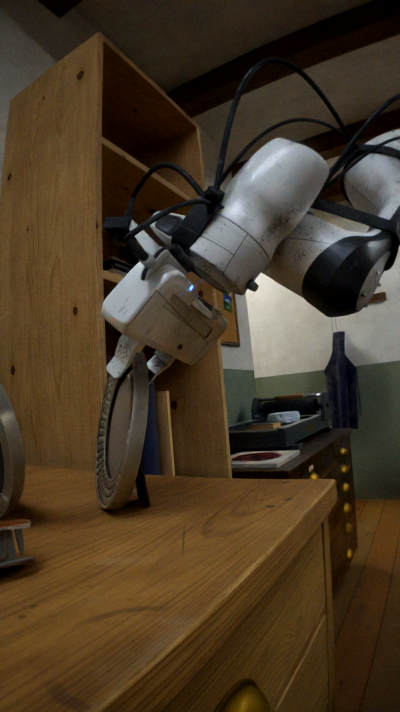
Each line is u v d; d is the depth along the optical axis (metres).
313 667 0.369
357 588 1.692
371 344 3.284
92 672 0.143
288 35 1.741
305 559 0.382
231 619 0.213
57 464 0.853
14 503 0.356
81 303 0.855
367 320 3.320
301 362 3.604
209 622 0.194
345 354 3.397
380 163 0.509
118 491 0.371
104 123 1.330
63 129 0.973
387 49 1.821
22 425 0.934
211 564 0.259
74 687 0.133
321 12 1.606
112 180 1.088
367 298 0.421
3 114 1.146
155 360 0.461
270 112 2.363
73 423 0.834
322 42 1.642
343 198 3.291
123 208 1.262
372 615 1.436
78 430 0.824
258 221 0.381
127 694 0.135
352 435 3.292
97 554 0.289
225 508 0.400
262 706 0.219
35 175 1.015
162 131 1.411
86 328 0.838
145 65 1.908
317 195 0.416
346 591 1.682
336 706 0.957
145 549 0.296
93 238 0.856
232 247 0.377
